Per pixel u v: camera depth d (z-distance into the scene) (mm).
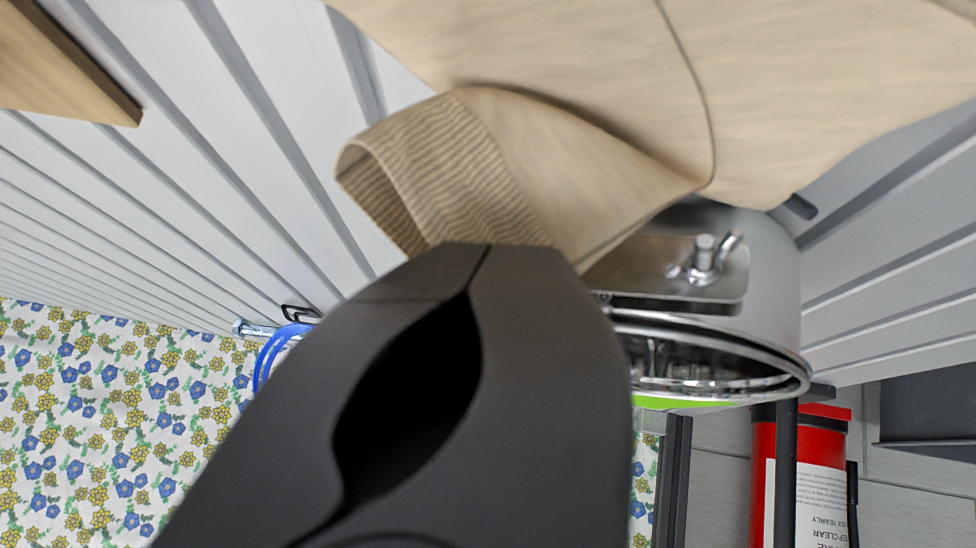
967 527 1090
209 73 222
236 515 81
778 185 193
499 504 78
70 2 200
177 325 998
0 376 1015
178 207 384
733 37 153
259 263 493
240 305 699
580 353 100
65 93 238
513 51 173
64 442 981
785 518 532
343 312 117
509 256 136
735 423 1143
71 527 943
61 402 1001
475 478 82
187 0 186
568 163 170
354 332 110
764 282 224
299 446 89
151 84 247
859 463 1122
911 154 194
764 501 983
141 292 736
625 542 73
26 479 965
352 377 100
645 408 952
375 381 106
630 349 353
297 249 441
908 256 276
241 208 364
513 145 170
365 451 105
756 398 294
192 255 503
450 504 79
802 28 146
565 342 103
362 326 112
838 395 1159
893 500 1103
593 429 86
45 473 967
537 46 168
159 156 308
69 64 216
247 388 1005
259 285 572
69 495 957
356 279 482
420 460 129
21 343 1032
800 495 950
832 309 349
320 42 192
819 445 968
